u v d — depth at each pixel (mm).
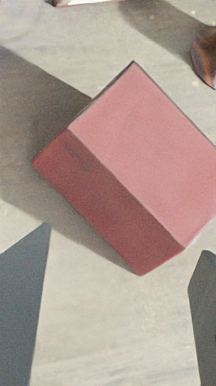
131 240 471
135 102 457
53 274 474
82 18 520
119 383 472
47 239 178
